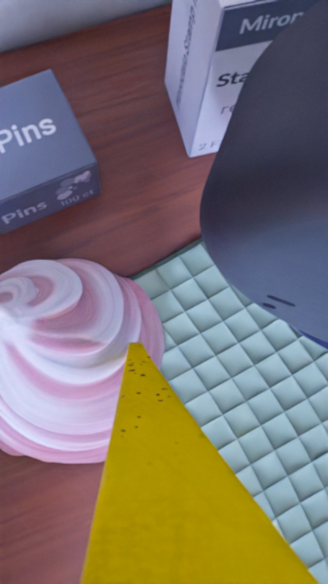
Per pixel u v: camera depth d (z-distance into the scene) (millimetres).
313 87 89
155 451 86
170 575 59
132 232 210
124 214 211
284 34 108
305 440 194
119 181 215
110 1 225
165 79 223
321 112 85
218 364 199
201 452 85
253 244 119
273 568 59
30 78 192
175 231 211
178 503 72
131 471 80
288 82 97
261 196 99
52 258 206
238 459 191
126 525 67
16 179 183
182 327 201
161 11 235
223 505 71
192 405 194
